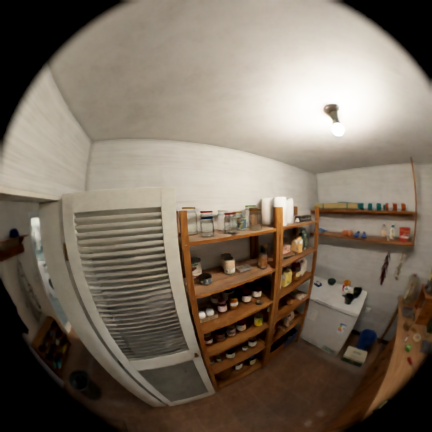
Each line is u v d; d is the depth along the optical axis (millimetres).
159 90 370
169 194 563
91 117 347
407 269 687
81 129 373
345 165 1285
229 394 704
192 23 112
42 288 559
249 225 1169
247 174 1174
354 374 485
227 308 926
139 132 645
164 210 555
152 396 397
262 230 888
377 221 1114
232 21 117
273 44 193
